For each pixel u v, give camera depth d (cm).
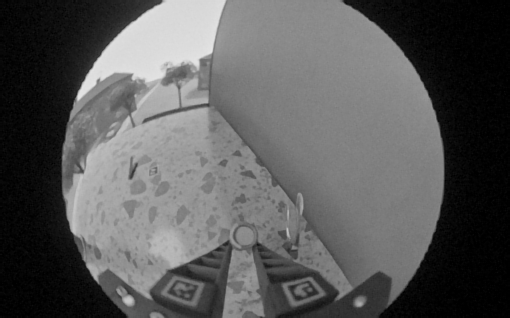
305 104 27.6
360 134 18.0
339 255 28.4
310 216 38.7
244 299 13.7
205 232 22.2
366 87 11.9
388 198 13.8
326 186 30.4
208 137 43.2
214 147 40.0
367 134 16.4
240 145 43.2
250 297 14.2
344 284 14.9
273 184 34.4
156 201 23.2
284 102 33.4
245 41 32.2
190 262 5.8
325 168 29.3
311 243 24.1
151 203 22.3
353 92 15.3
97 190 14.8
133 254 12.2
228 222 24.9
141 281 8.6
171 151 35.0
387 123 11.1
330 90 19.9
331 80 18.2
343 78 15.4
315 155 31.0
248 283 16.5
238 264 19.1
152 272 11.9
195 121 50.0
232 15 24.5
